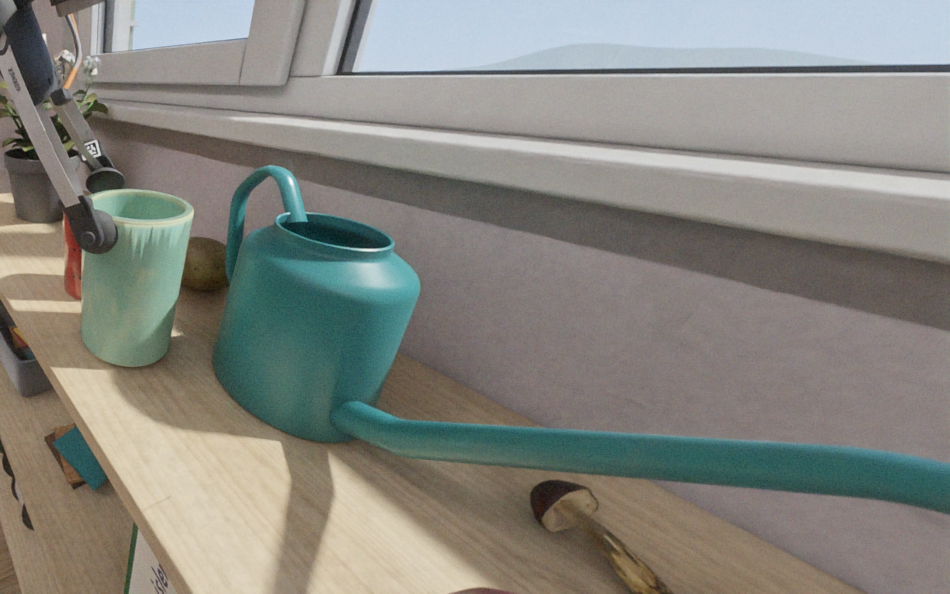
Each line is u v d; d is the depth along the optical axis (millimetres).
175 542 232
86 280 361
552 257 293
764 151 238
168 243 314
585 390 288
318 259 268
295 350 278
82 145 356
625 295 266
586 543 230
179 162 644
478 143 294
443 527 239
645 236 255
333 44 453
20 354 873
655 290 255
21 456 642
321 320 262
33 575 761
